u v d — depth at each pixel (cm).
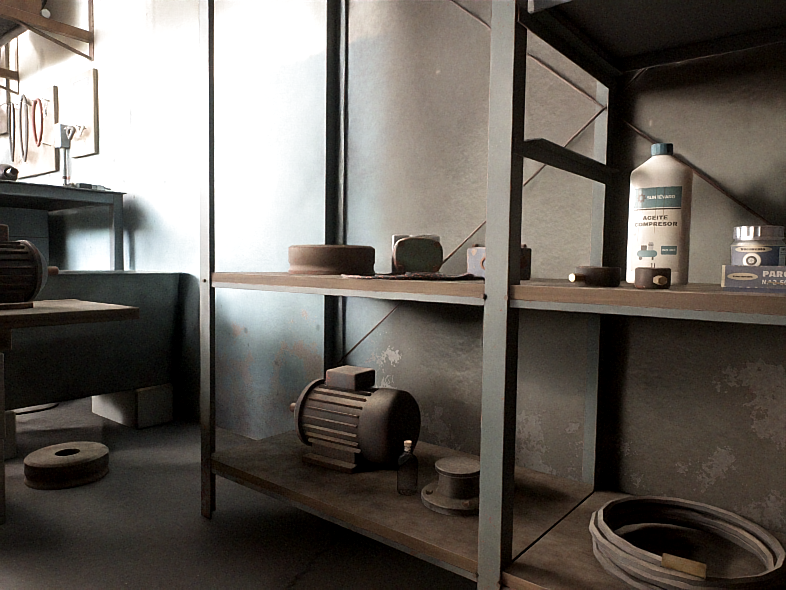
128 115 232.9
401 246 122.2
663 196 93.0
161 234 220.6
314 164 166.8
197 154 203.5
